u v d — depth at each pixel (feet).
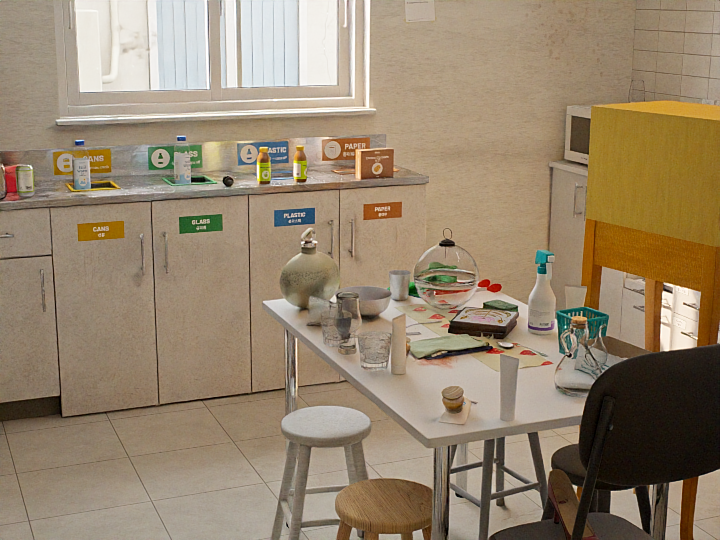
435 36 17.397
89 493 12.720
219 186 15.168
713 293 10.268
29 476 13.156
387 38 17.105
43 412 15.012
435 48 17.442
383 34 17.066
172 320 15.172
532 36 18.035
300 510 10.639
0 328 14.328
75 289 14.581
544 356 9.827
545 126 18.493
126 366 15.070
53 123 15.523
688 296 14.994
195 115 16.133
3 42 15.047
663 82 18.129
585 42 18.428
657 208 10.667
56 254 14.389
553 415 8.453
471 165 18.133
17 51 15.139
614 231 11.162
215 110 16.578
